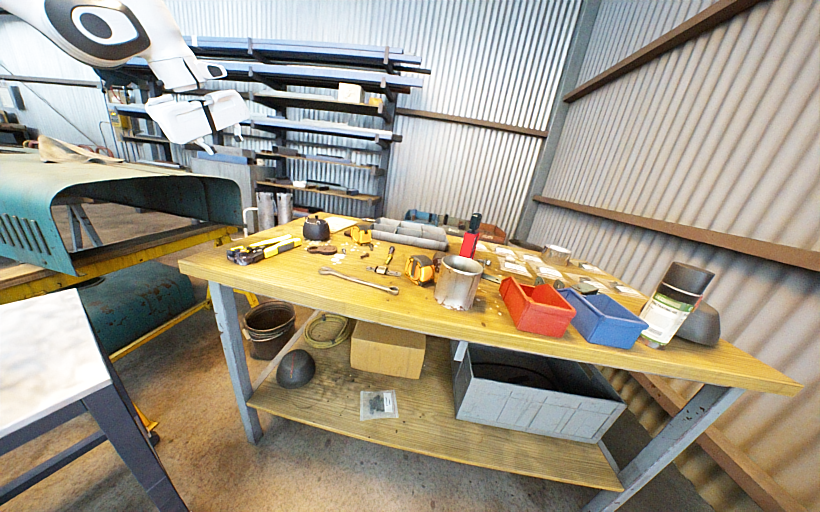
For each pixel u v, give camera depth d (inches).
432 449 25.69
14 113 133.51
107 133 129.06
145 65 88.43
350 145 113.28
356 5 92.21
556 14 83.90
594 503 26.66
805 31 28.21
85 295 37.81
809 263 23.82
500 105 98.29
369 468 30.46
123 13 11.84
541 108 96.59
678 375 15.87
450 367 38.65
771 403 26.67
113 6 11.46
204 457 27.93
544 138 99.17
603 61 72.80
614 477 24.68
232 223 45.23
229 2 97.05
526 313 16.60
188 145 98.76
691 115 42.84
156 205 46.05
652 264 47.22
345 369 34.90
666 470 34.36
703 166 39.95
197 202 44.55
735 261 32.95
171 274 50.47
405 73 98.74
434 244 32.80
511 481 31.12
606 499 25.31
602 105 71.45
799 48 28.75
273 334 42.14
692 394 35.19
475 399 27.96
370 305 17.57
